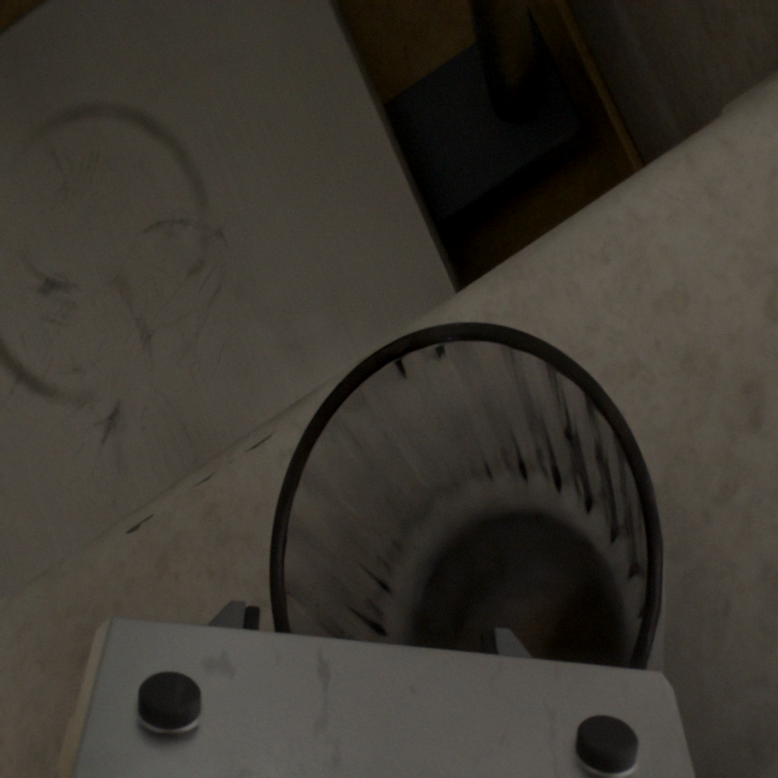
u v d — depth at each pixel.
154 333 1.188
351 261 1.175
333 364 1.163
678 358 0.376
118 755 0.153
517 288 0.386
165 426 1.173
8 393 1.197
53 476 1.180
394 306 1.164
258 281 1.183
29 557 1.171
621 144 1.203
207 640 0.170
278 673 0.166
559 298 0.383
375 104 1.195
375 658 0.171
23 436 1.189
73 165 1.223
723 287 0.377
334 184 1.188
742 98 0.706
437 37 1.322
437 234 1.171
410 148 1.232
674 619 0.365
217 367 1.176
